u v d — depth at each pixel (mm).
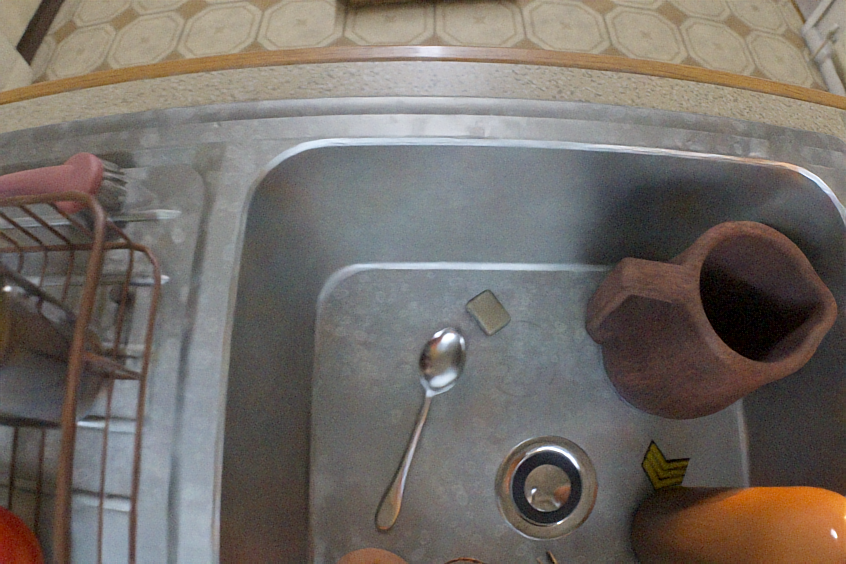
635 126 324
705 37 1594
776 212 367
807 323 291
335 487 407
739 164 324
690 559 288
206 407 258
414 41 1523
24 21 1383
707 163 326
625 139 320
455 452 419
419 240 435
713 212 385
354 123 319
